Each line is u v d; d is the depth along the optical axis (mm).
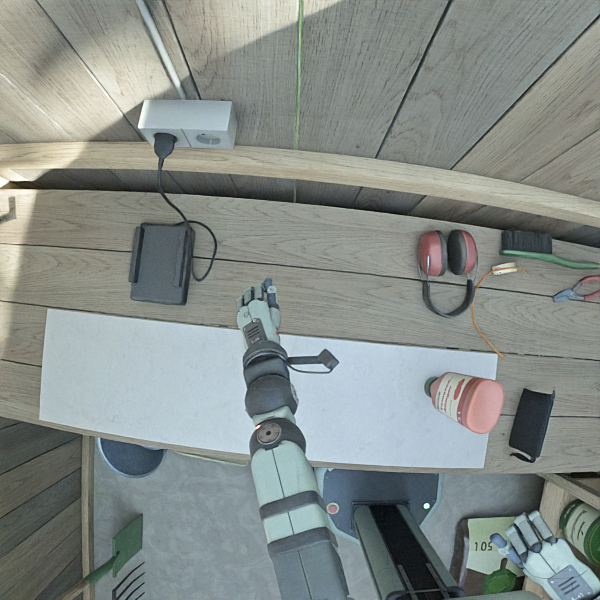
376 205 983
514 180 707
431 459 878
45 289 902
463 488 1731
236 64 469
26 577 1186
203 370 890
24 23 377
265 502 410
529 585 1295
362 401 886
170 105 563
